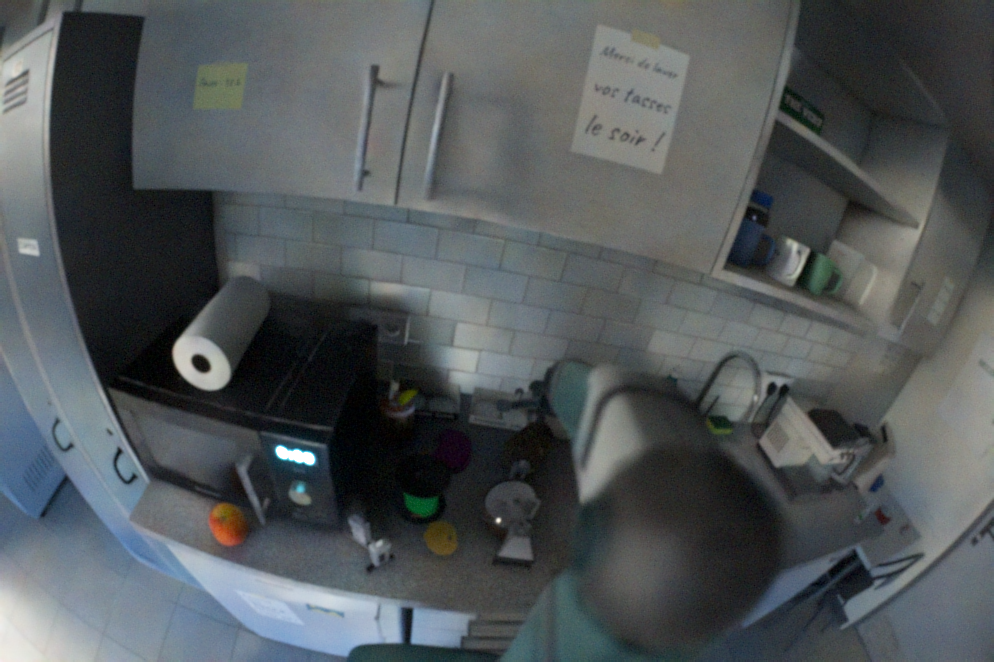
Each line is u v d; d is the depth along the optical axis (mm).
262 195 745
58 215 282
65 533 778
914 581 931
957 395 892
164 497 538
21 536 573
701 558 109
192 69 348
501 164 487
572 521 780
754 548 108
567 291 932
